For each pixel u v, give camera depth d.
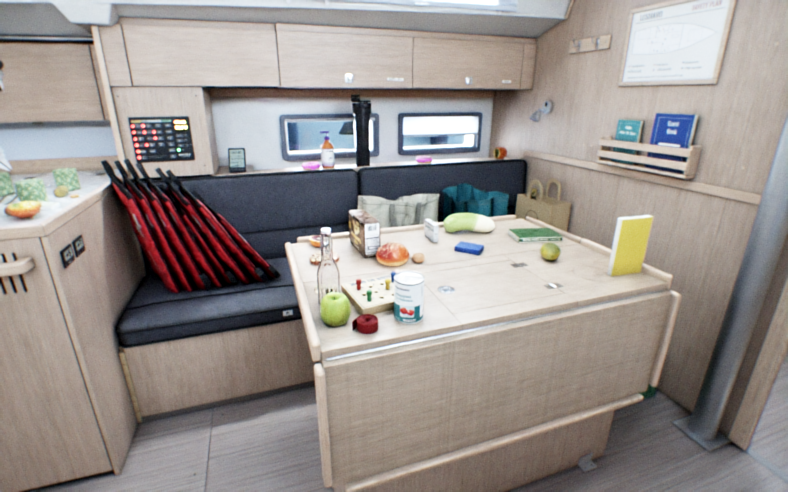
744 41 1.323
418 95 2.557
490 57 2.216
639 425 1.580
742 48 1.331
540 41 2.258
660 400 1.711
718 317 1.501
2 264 1.017
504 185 2.449
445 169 2.294
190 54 1.751
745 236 1.386
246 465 1.409
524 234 1.540
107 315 1.418
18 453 1.227
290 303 1.639
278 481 1.350
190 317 1.524
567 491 1.313
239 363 1.651
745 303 1.313
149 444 1.491
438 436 1.032
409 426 0.986
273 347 1.680
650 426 1.574
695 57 1.475
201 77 1.793
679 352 1.665
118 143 1.760
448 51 2.128
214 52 1.779
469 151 2.786
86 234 1.319
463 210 2.013
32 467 1.256
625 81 1.769
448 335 0.961
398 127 2.591
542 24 2.112
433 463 1.036
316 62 1.932
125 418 1.470
